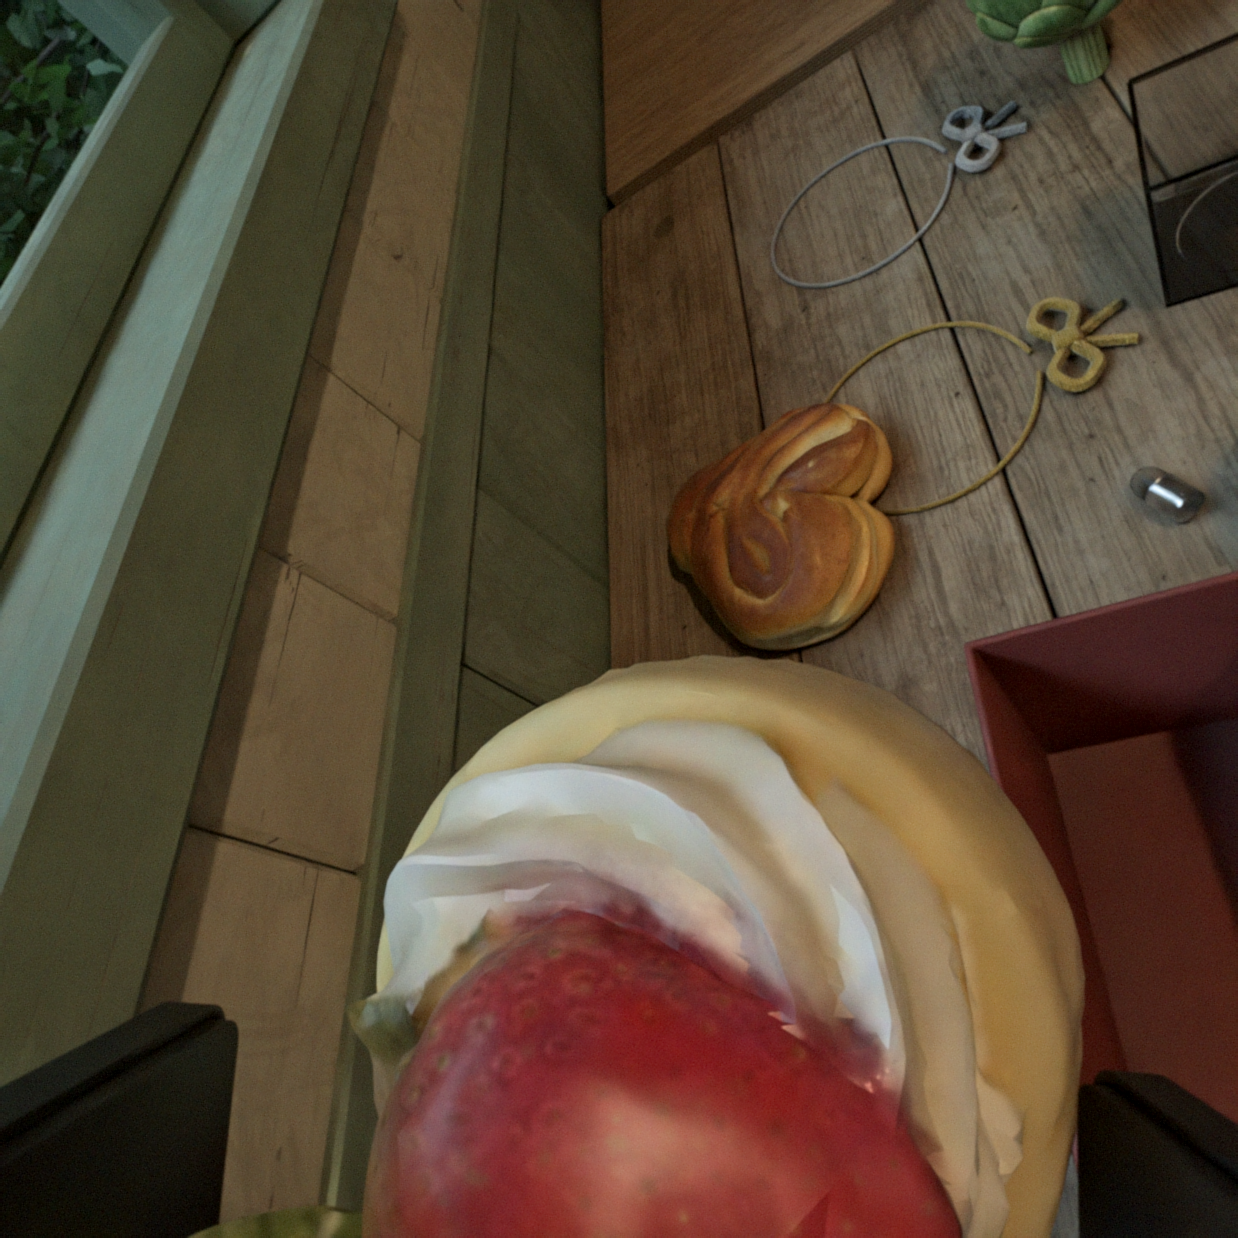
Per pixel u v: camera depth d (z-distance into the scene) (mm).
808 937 69
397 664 387
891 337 532
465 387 508
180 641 286
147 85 492
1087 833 347
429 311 515
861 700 91
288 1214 79
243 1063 275
